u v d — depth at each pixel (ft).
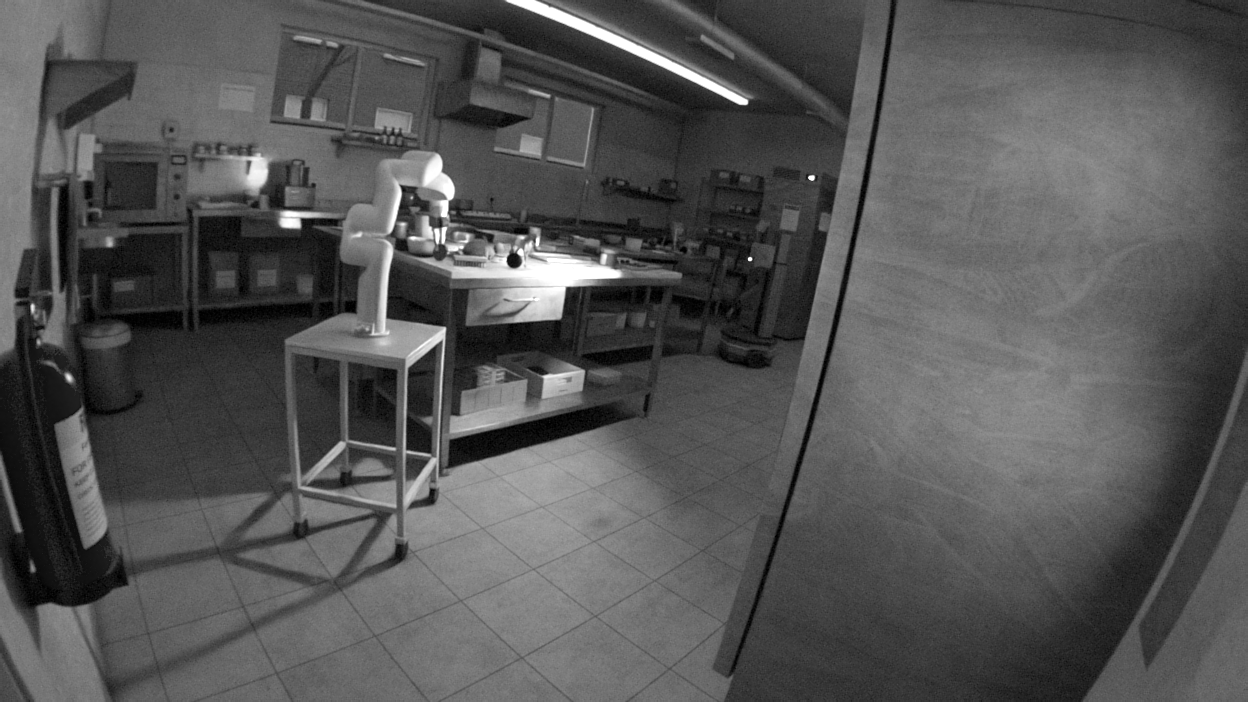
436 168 5.954
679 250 16.160
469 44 16.568
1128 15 1.922
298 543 5.584
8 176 2.092
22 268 1.642
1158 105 1.930
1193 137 1.841
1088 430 2.358
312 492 5.552
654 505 7.983
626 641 5.229
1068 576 2.437
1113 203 2.170
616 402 11.890
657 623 5.558
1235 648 0.806
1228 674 0.783
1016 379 2.590
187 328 11.513
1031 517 2.570
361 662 4.271
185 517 5.389
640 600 5.889
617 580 6.175
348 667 4.175
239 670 3.752
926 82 2.693
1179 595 1.262
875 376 3.101
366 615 4.839
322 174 14.626
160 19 9.749
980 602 2.764
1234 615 0.880
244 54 11.778
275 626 4.359
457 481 7.668
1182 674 1.017
